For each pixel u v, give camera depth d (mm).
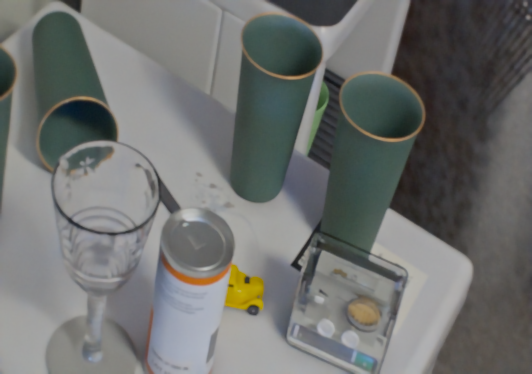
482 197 1723
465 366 1861
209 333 885
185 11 1245
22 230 998
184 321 867
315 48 1008
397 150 953
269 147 1020
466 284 1069
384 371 976
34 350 923
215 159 1097
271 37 1026
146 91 1138
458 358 1870
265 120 1000
